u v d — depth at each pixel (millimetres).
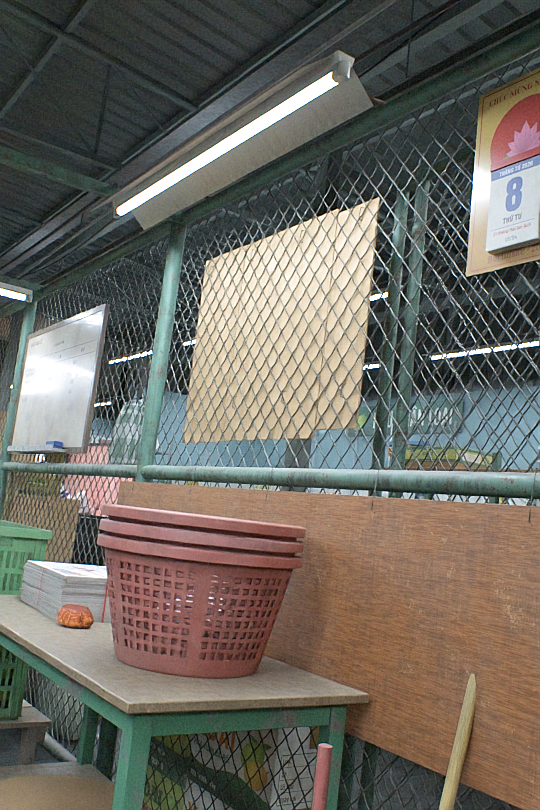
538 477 1414
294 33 5606
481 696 1404
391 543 1662
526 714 1323
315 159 2261
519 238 1556
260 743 2010
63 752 2903
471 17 3776
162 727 1380
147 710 1327
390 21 5386
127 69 6382
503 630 1392
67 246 8149
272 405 2247
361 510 1759
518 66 5444
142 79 6465
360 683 1661
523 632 1358
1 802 2056
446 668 1481
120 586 1615
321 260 2188
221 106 4353
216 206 2693
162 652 1574
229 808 2133
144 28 5999
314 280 2198
